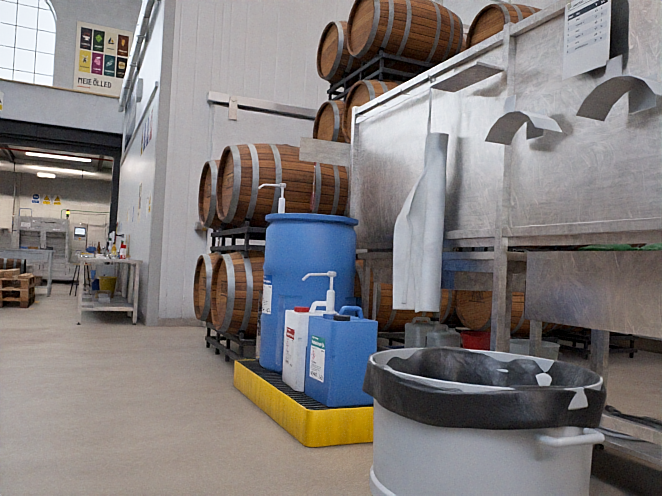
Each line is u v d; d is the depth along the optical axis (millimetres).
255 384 3145
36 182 15456
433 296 2789
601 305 2123
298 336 2801
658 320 1911
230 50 6894
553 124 2178
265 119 6955
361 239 3709
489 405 829
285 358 2980
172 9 6605
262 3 7056
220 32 6840
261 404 3026
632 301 2005
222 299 4275
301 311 2903
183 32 6661
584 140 2134
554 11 2258
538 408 817
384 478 961
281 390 2819
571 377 1068
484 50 2676
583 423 875
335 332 2515
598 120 2080
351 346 2545
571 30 2156
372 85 4917
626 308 2025
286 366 2956
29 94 12239
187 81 6679
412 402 884
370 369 1004
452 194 2881
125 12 16400
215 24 6820
